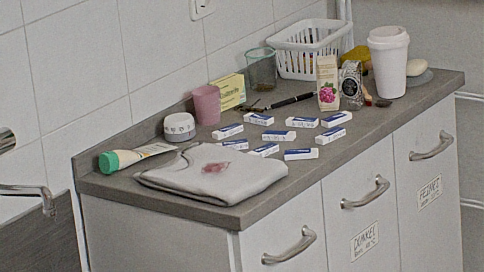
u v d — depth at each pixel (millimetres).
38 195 2205
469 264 3209
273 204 2403
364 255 2705
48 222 2539
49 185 2548
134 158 2605
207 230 2399
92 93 2611
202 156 2565
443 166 2919
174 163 2573
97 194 2562
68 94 2560
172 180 2451
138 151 2629
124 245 2562
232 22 2929
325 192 2566
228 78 2862
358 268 2693
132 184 2528
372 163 2688
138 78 2711
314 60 2936
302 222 2517
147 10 2708
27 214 2493
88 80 2598
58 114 2545
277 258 2418
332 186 2583
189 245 2442
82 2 2561
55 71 2526
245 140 2634
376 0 3155
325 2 3200
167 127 2705
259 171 2454
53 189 2558
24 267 2503
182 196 2445
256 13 2993
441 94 2835
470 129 3091
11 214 2480
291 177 2466
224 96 2847
